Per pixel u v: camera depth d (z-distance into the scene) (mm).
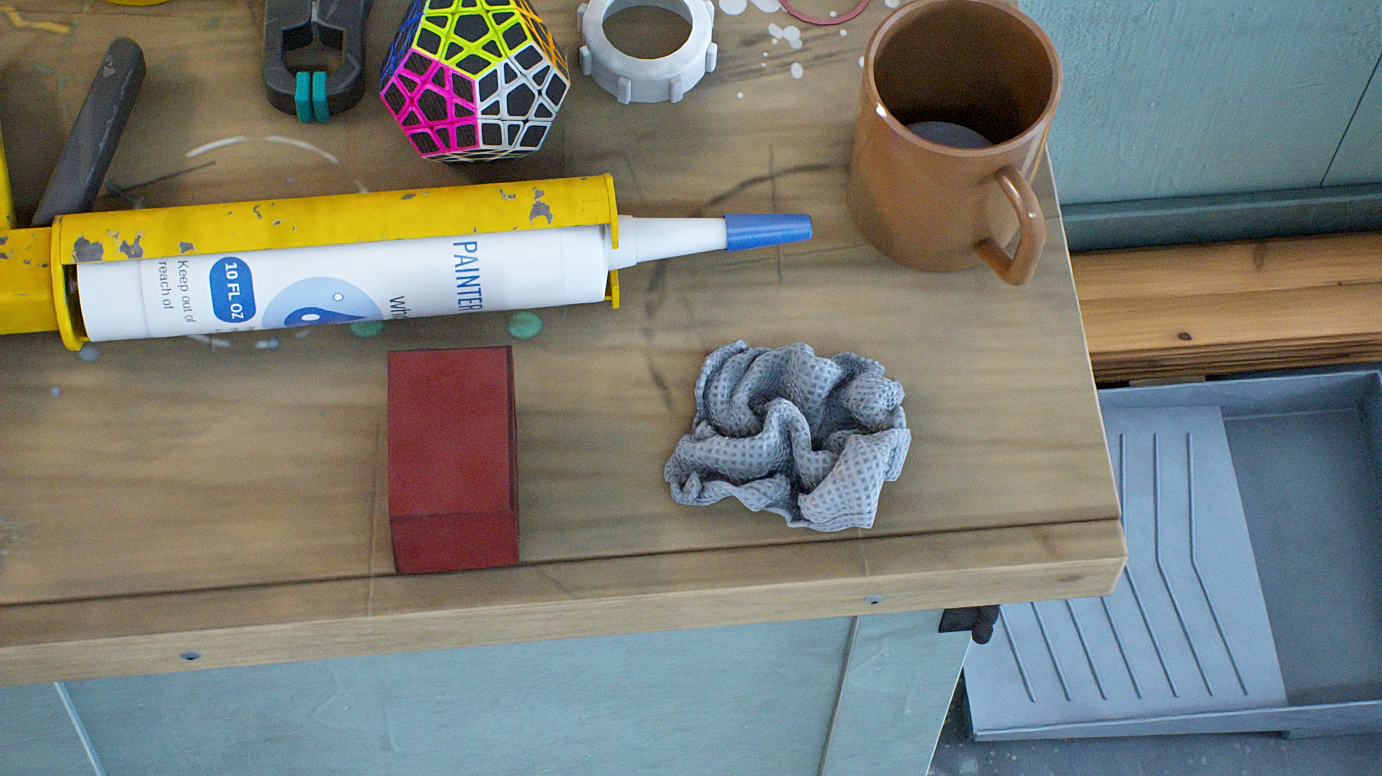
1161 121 1971
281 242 1050
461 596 1041
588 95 1160
